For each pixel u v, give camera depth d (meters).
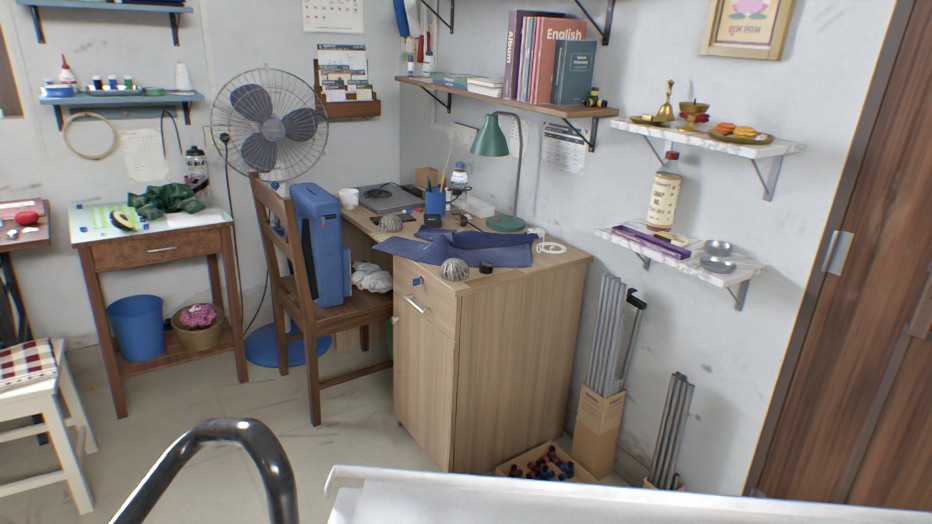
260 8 2.278
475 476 0.676
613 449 1.911
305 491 1.825
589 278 1.905
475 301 1.617
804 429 1.387
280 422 2.127
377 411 2.213
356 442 2.046
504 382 1.819
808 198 1.280
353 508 0.648
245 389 2.304
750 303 1.442
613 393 1.800
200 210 2.155
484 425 1.836
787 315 1.369
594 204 1.825
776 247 1.361
